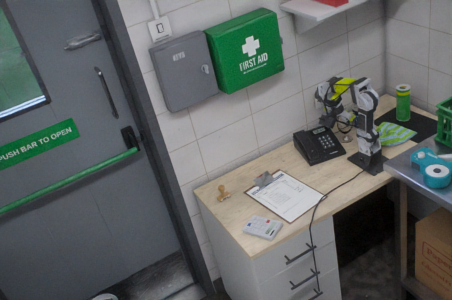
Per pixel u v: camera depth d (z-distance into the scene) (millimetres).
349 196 2077
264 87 2299
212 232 2372
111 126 2168
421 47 2339
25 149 2024
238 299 2523
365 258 2737
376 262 2699
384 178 2125
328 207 2048
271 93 2334
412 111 2499
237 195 2234
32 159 2059
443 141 1992
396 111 2450
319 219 2014
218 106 2220
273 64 2125
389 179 2127
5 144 1979
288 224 2013
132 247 2511
